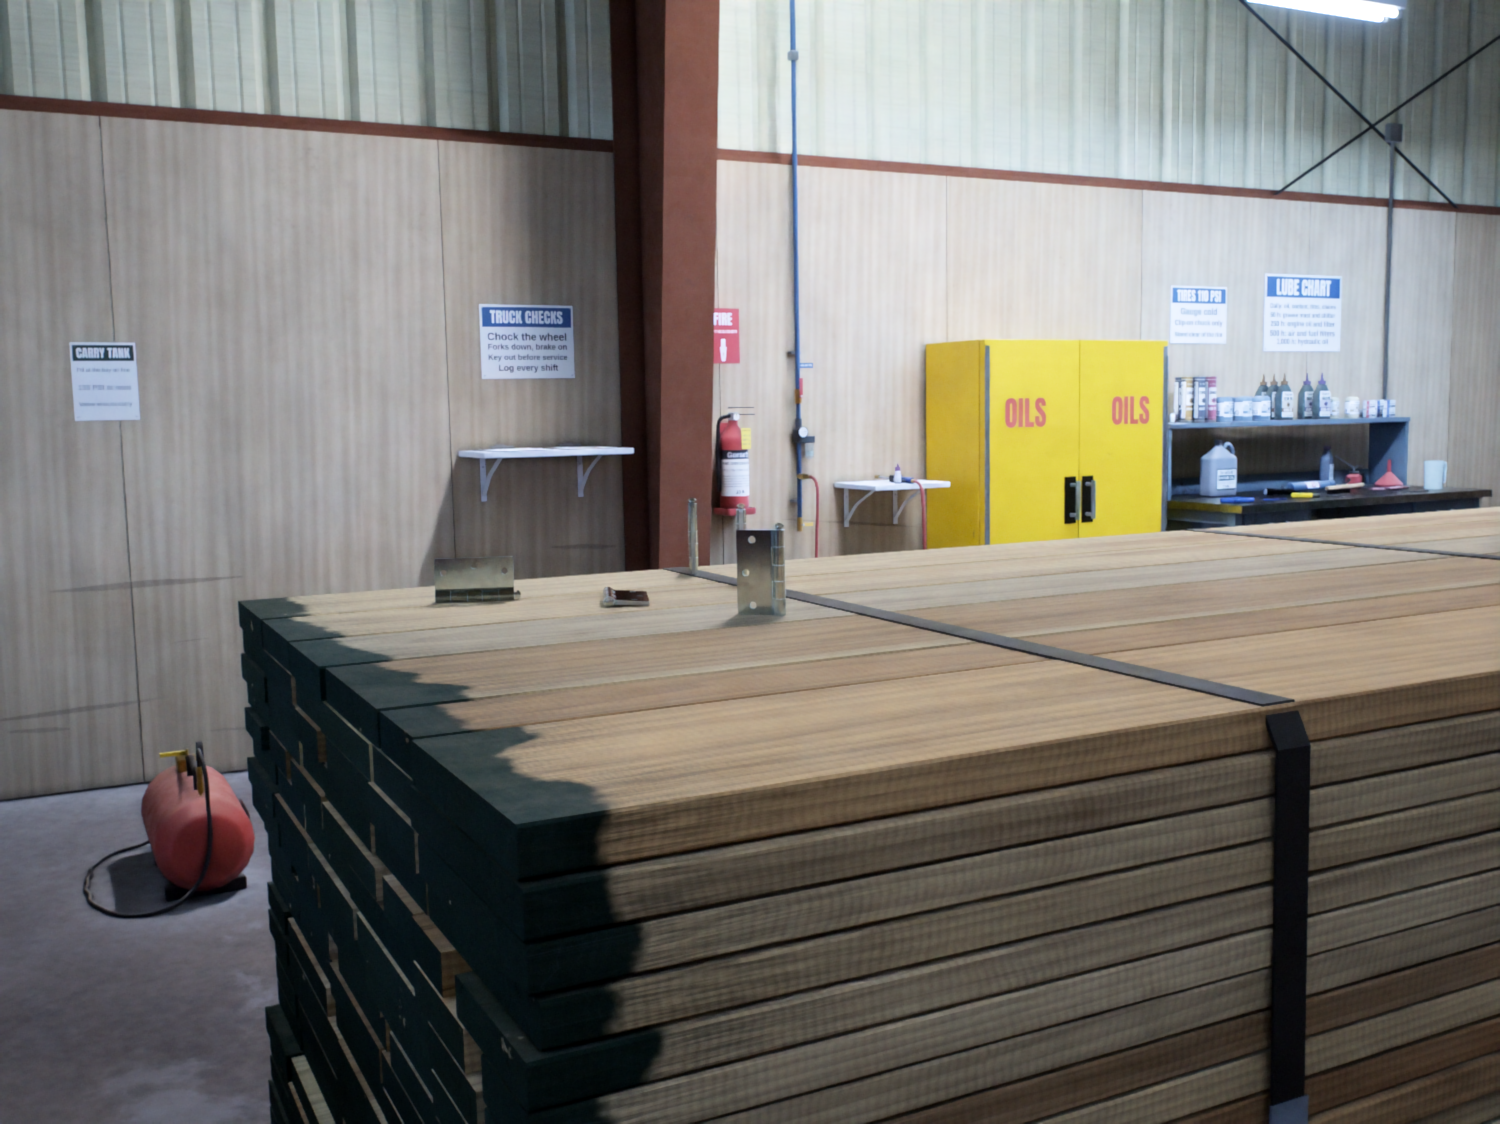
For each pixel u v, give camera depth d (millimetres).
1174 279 7409
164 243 5170
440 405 5690
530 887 738
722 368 6252
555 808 766
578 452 5597
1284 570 1767
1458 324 8466
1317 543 2087
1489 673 1095
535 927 740
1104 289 7201
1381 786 1039
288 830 1449
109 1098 2851
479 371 5750
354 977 1275
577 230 5887
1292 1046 1012
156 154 5131
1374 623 1341
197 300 5238
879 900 842
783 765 849
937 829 854
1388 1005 1065
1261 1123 1013
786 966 814
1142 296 7320
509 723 981
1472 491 7456
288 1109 1619
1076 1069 927
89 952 3635
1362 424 8163
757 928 805
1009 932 888
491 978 826
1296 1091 1018
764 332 6332
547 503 5935
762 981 808
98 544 5159
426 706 1043
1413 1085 1085
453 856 856
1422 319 8317
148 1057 3031
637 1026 773
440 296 5651
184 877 3932
